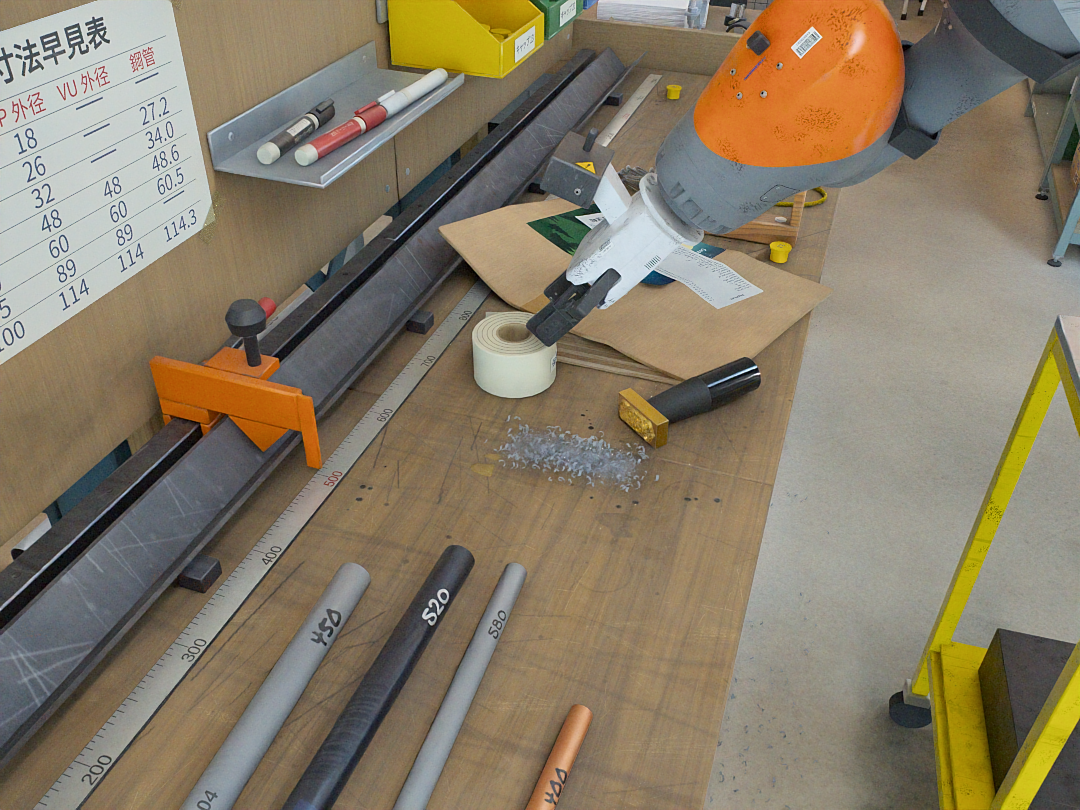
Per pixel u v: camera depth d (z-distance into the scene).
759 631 1.812
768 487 0.836
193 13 0.810
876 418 2.371
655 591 0.734
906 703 1.603
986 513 1.352
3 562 1.360
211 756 0.613
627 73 1.670
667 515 0.804
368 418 0.903
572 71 1.712
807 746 1.612
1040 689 1.326
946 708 1.420
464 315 1.060
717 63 1.790
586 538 0.779
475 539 0.776
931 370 2.550
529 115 1.534
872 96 0.679
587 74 1.678
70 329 0.751
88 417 0.791
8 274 0.683
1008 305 2.840
